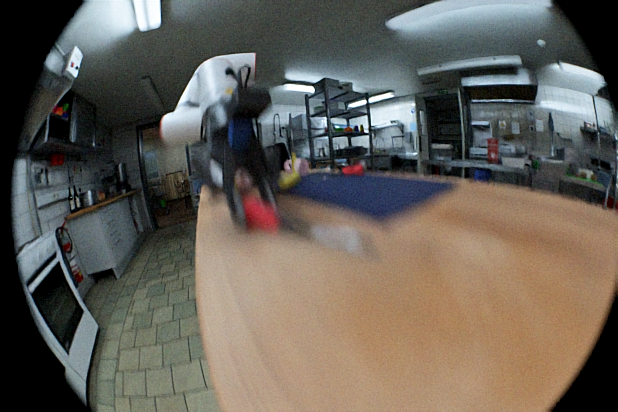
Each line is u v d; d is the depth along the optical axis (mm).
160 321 846
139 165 2355
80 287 653
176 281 1346
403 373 51
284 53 1685
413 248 150
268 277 131
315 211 284
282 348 72
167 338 727
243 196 465
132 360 442
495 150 947
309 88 2793
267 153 269
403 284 108
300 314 94
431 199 276
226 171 210
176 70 1361
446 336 62
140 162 2358
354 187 427
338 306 98
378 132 4342
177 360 598
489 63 1212
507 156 1032
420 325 74
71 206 723
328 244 177
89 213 925
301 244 182
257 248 179
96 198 1136
